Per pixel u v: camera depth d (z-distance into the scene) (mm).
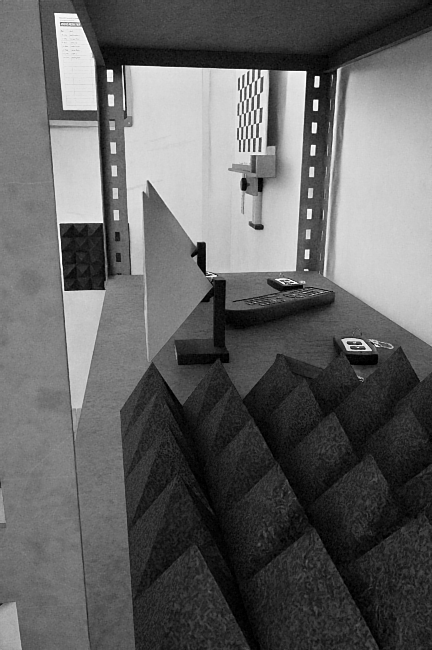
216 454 358
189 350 591
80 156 1947
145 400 399
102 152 941
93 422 457
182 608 213
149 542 263
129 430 394
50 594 126
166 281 543
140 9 655
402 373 440
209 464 356
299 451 346
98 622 263
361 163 873
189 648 211
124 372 561
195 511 263
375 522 278
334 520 288
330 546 283
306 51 913
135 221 2042
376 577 246
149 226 543
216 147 2006
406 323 744
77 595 127
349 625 223
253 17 688
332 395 426
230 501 311
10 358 108
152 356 513
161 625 215
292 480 340
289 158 1277
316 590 223
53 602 127
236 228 1986
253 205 1592
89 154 1949
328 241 1036
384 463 338
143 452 350
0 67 93
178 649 210
